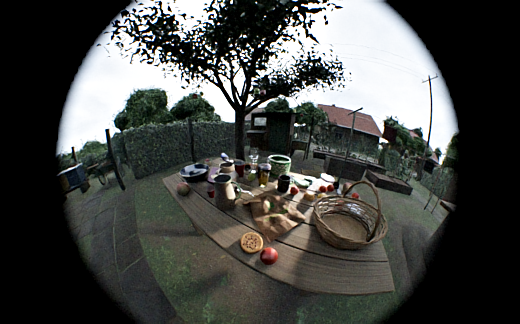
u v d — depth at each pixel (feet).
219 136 13.013
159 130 6.200
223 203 1.356
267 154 14.031
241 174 2.460
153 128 5.599
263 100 7.294
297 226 1.213
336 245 0.772
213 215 1.318
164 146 6.966
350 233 0.914
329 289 0.380
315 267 0.650
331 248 0.817
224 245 0.915
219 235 1.029
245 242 0.949
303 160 12.302
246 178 2.477
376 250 0.515
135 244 1.357
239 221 1.287
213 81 5.153
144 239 1.758
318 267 0.641
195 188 1.881
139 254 1.165
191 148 8.711
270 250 0.785
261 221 1.283
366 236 0.769
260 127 14.903
